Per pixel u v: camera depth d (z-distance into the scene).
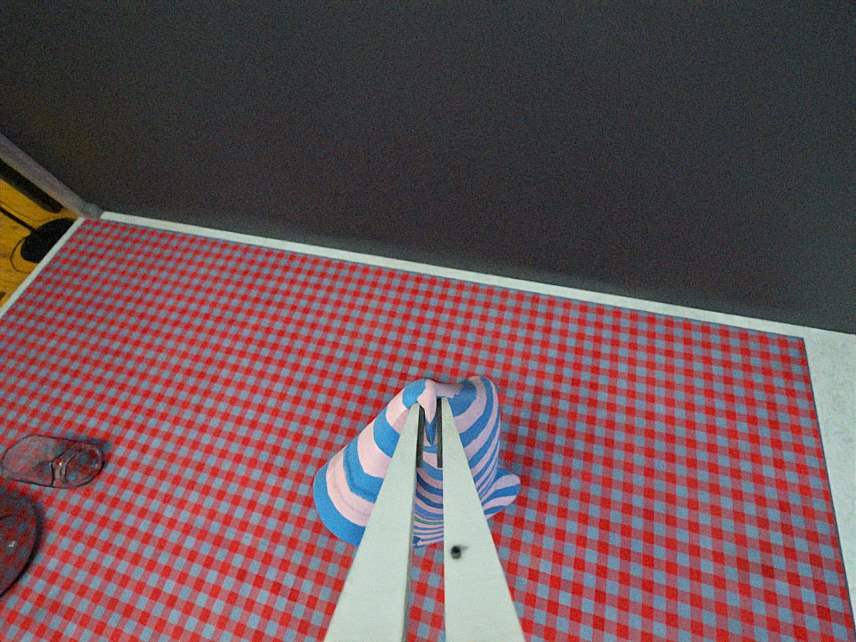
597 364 0.609
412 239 0.676
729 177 0.418
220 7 0.401
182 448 0.615
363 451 0.151
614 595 0.471
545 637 0.460
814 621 0.442
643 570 0.480
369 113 0.468
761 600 0.455
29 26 0.487
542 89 0.388
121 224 0.875
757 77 0.331
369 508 0.150
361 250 0.754
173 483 0.590
